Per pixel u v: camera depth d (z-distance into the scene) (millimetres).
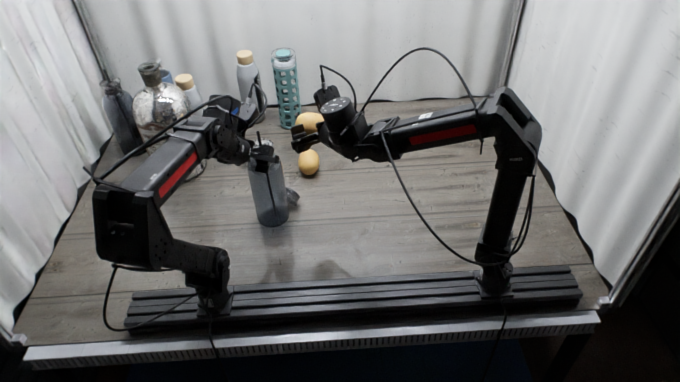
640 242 909
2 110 1038
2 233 1023
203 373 1524
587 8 1106
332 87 950
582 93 1158
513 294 1005
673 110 836
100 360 990
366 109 1626
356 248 1167
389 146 864
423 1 1434
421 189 1321
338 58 1548
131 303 1014
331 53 1528
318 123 987
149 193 653
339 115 874
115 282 1106
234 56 1513
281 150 1466
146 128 1229
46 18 1234
